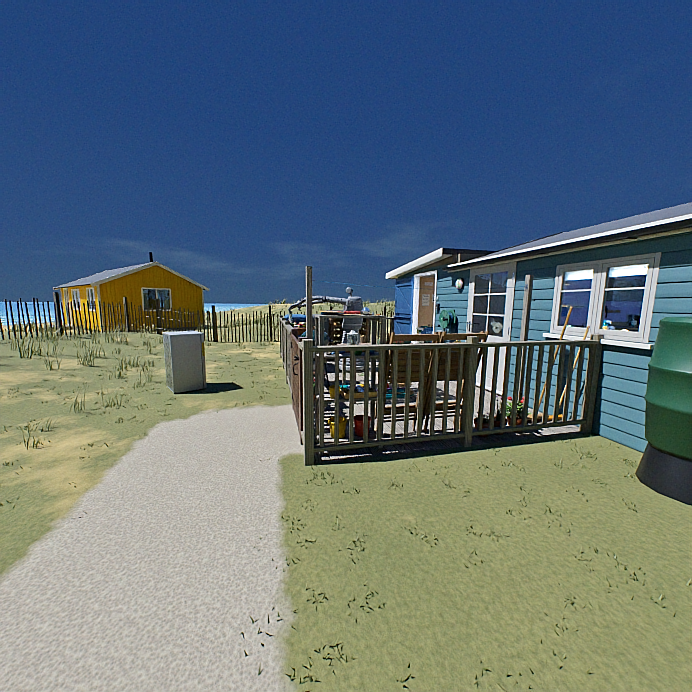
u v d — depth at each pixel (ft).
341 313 8.983
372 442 8.704
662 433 7.114
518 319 13.652
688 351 6.599
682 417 6.730
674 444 6.916
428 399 9.928
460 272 17.661
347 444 8.558
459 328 17.867
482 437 10.144
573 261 11.105
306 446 8.215
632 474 7.909
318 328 9.127
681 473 6.890
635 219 12.697
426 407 10.067
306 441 8.195
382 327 8.766
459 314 17.828
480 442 9.772
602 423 10.269
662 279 8.603
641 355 9.155
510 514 6.415
